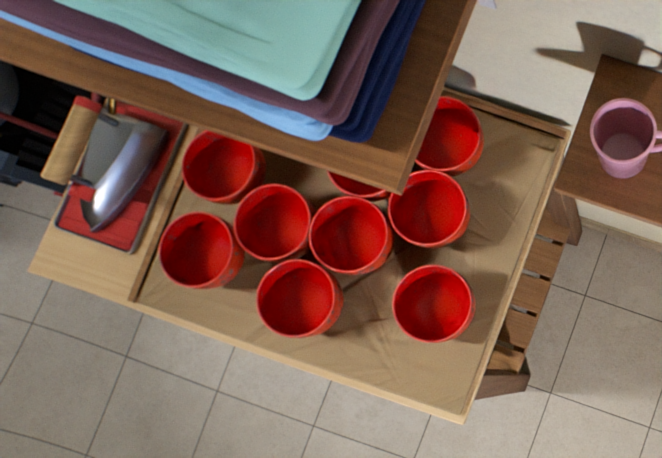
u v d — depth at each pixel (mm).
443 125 1129
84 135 1037
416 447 1905
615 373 1926
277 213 1115
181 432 1909
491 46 974
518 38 918
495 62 1026
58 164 1020
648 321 1942
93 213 1108
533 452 1903
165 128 1161
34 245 1966
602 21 798
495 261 1130
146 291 1125
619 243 1966
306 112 498
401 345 1115
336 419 1913
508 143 1151
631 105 787
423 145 1120
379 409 1916
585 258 1961
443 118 1123
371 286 1125
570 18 817
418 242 1087
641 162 802
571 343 1935
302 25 479
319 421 1912
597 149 774
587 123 865
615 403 1917
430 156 1123
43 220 1973
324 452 1903
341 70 499
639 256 1962
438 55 602
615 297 1949
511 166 1147
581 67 940
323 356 1113
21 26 605
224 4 477
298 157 594
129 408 1916
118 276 1139
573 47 889
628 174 836
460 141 1133
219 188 1117
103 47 513
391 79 586
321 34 479
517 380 1693
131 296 1128
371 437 1908
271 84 486
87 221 1112
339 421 1912
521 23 872
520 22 871
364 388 1120
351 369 1111
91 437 1907
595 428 1910
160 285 1126
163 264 1049
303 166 1147
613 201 854
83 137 1036
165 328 1940
